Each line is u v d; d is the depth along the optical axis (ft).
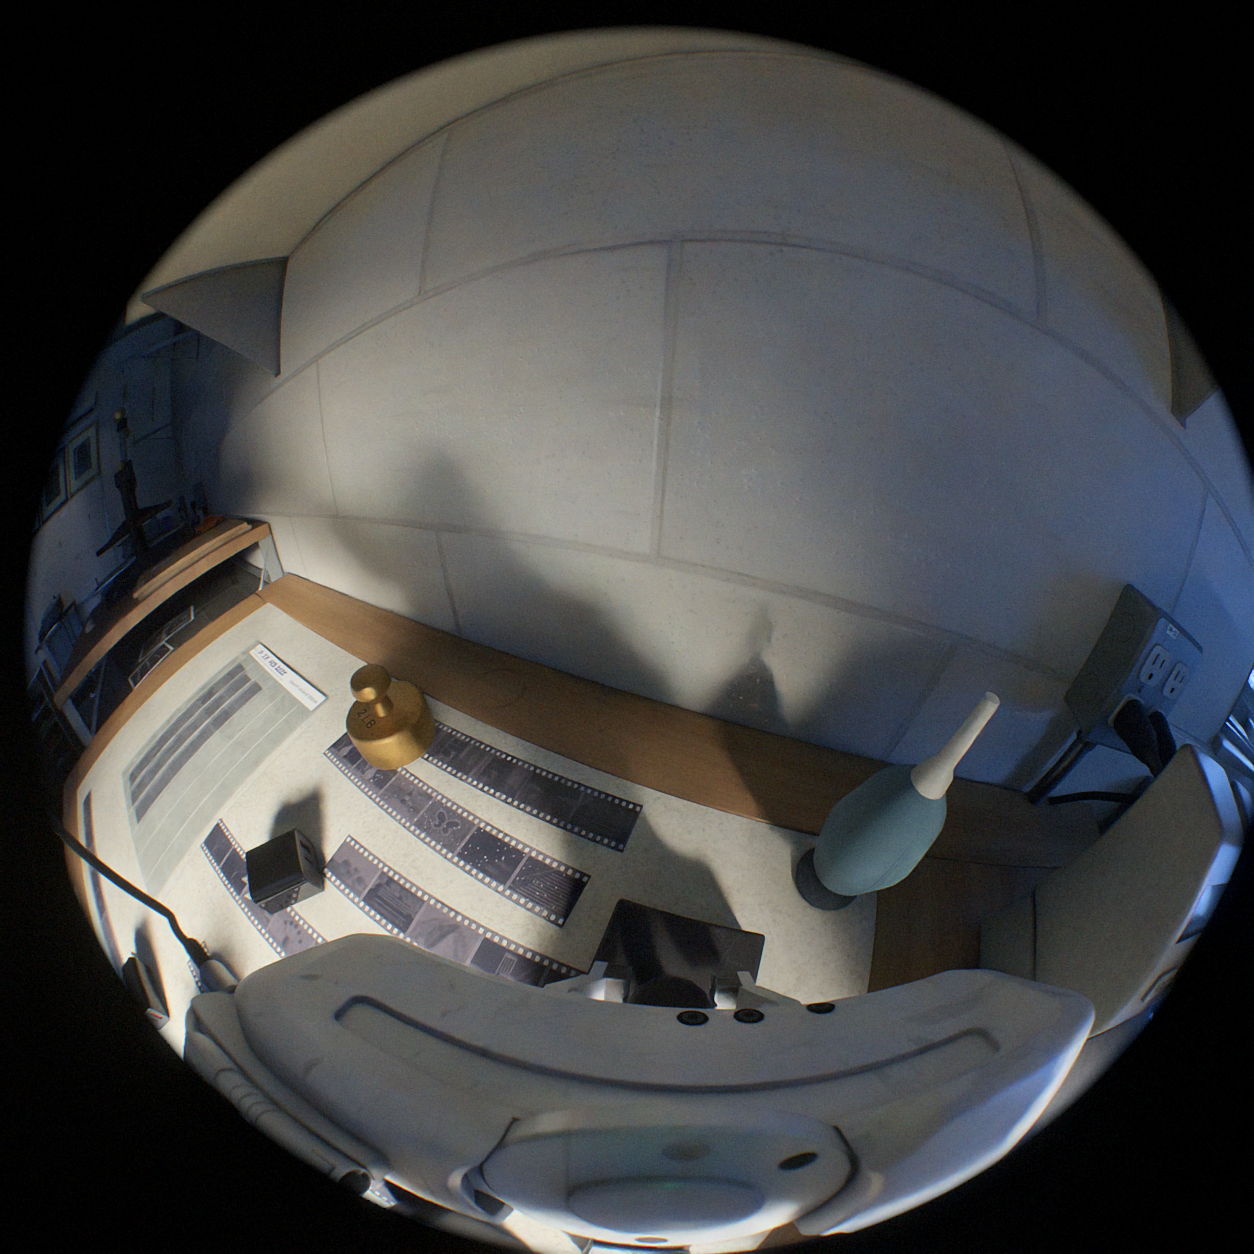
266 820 0.511
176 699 0.672
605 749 0.834
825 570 0.658
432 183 0.315
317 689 0.878
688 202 0.335
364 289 0.547
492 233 0.430
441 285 0.528
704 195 0.318
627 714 0.929
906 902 0.518
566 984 0.289
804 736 0.893
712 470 0.633
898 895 0.534
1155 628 0.255
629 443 0.655
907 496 0.524
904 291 0.325
